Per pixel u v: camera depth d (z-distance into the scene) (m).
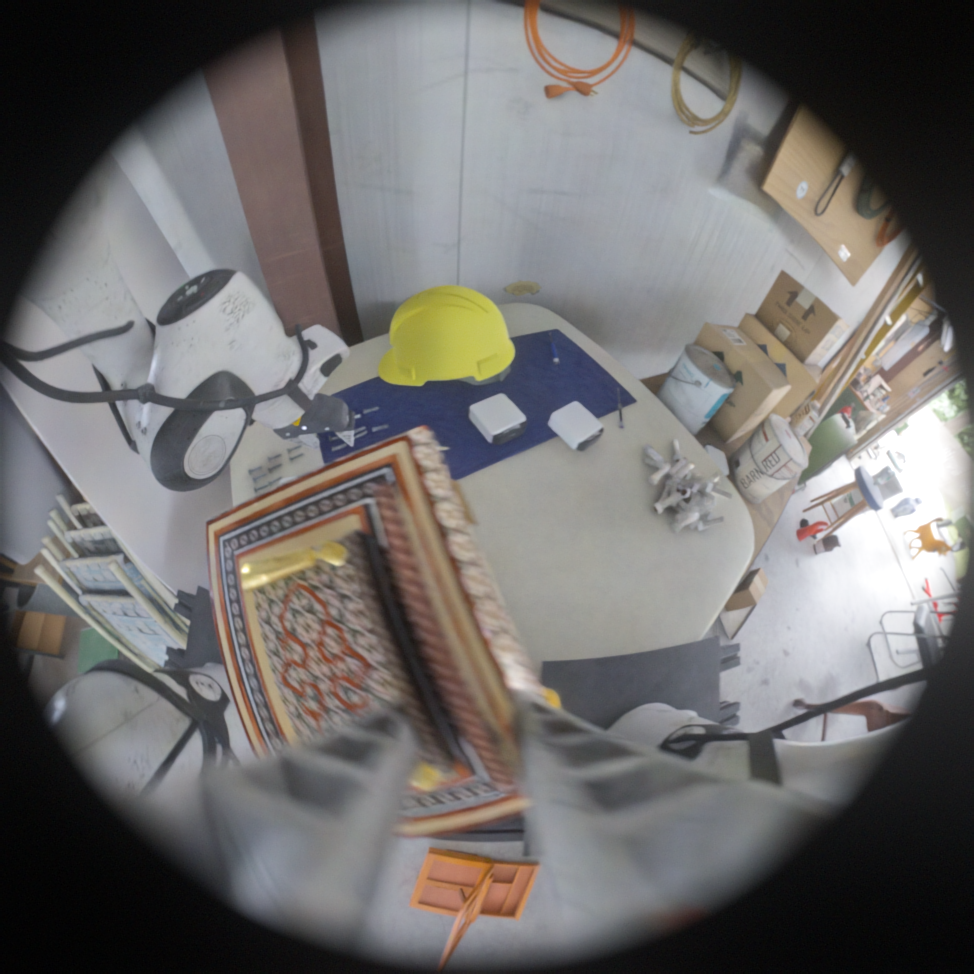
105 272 0.058
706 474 0.508
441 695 0.070
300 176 0.279
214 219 0.378
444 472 0.124
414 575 0.059
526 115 0.351
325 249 0.599
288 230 0.369
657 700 0.256
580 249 0.753
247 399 0.171
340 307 0.787
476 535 0.419
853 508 1.013
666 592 0.382
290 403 0.246
